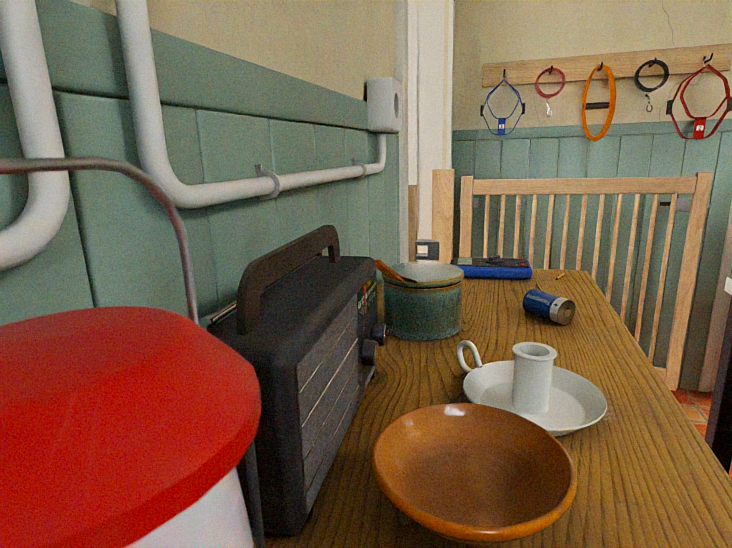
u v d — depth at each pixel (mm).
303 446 265
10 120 206
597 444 355
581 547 265
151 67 258
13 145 208
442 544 270
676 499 298
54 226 207
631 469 327
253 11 411
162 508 97
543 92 1835
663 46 1685
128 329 130
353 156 683
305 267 419
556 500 255
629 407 404
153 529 96
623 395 423
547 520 229
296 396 255
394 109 785
